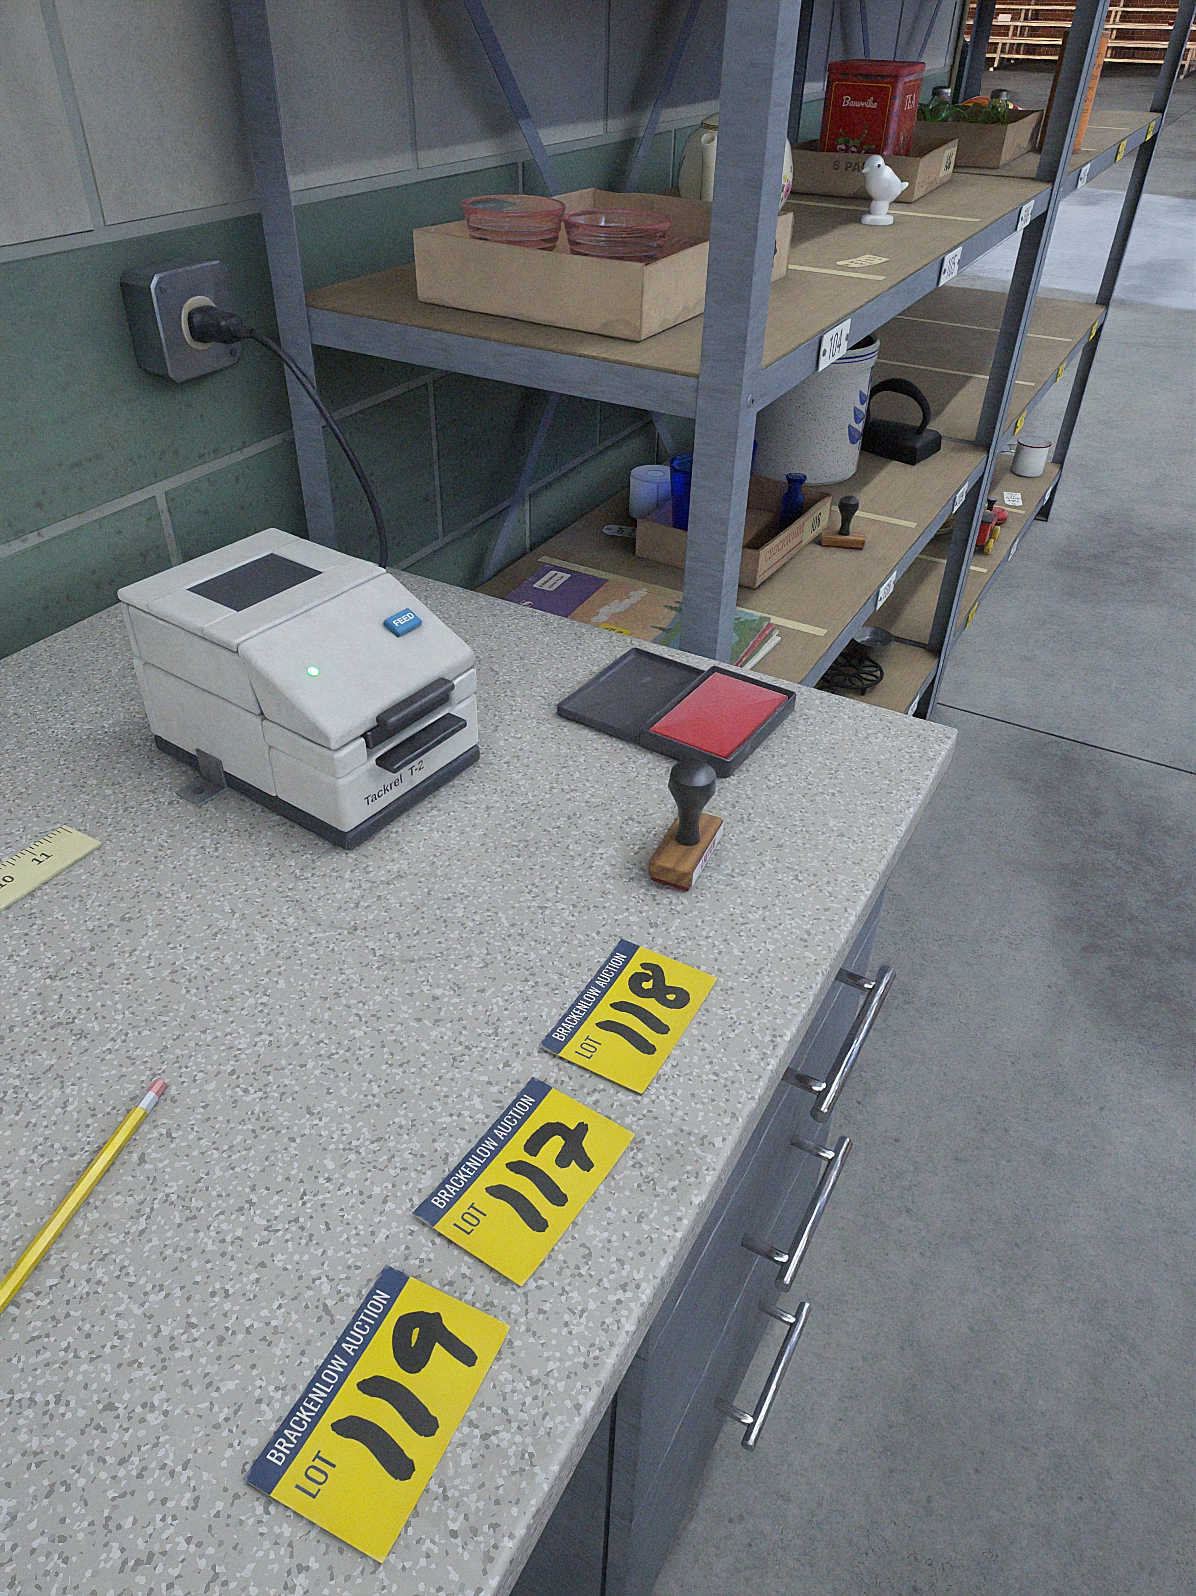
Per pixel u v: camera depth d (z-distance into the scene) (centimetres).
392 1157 51.1
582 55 134.7
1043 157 165.5
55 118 81.1
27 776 74.3
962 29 260.7
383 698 66.3
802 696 84.7
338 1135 52.0
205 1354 43.8
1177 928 174.1
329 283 109.4
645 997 59.3
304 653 66.0
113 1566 38.1
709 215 111.6
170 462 99.3
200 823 70.6
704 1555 104.0
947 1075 149.7
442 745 72.4
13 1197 49.1
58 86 80.6
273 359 106.1
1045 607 262.9
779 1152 84.3
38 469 88.3
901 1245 129.5
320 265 107.6
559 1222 48.5
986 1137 141.8
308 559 73.8
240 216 98.1
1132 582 274.6
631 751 78.2
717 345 81.4
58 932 62.5
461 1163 50.8
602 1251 47.5
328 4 99.4
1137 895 180.2
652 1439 72.7
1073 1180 137.1
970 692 230.7
